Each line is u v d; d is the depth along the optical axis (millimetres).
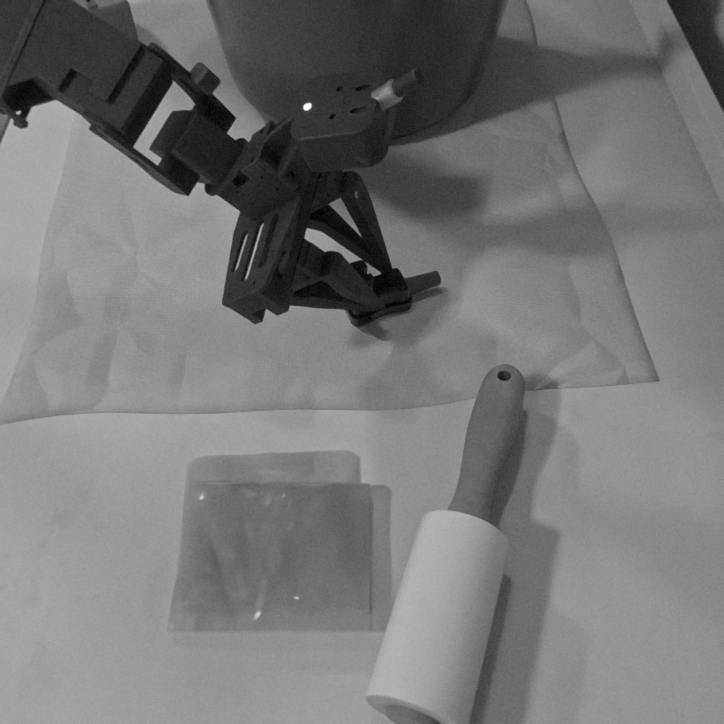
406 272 572
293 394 504
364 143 376
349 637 411
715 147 627
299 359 522
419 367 518
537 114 690
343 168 394
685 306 554
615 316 546
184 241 592
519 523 451
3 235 596
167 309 550
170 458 477
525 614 419
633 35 774
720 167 619
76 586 427
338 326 540
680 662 403
